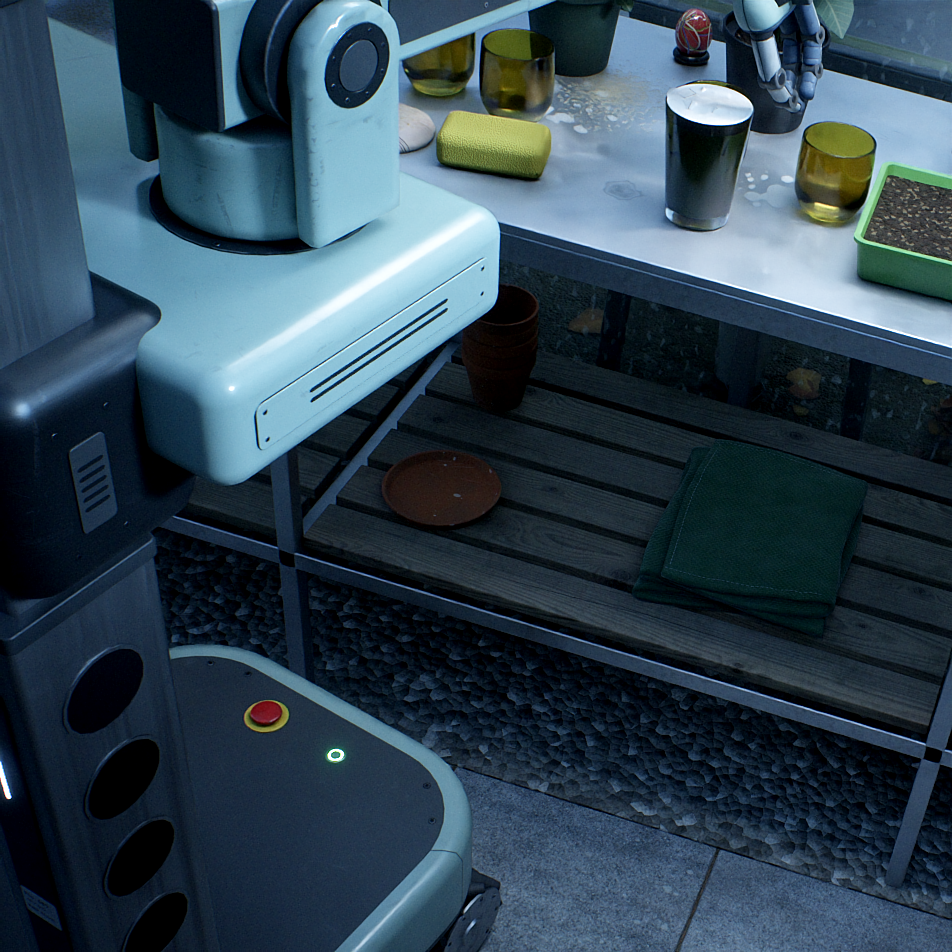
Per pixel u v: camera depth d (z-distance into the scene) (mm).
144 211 1045
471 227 1101
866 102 1904
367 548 1963
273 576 2311
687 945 1962
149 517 1015
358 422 2138
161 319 963
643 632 1933
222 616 2237
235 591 2277
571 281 2999
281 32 938
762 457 2150
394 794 1742
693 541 2001
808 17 1531
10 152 833
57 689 1037
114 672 1082
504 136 1627
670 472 2165
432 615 2305
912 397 2898
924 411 2872
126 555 1042
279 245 1038
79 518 957
